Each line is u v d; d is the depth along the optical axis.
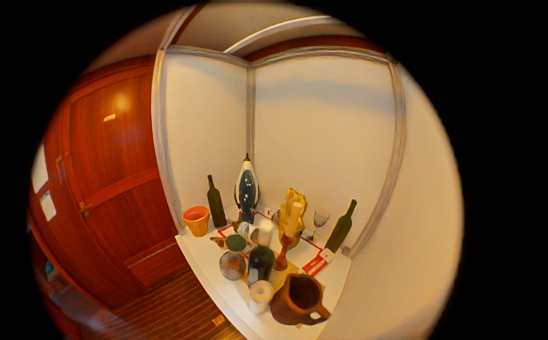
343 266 0.462
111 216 0.514
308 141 0.484
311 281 0.270
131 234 0.671
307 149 0.509
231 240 0.372
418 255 0.055
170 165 0.502
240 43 0.174
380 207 0.311
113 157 0.394
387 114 0.132
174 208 0.585
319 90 0.294
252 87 0.487
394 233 0.172
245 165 0.638
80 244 0.325
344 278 0.409
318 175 0.527
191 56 0.205
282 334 0.273
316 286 0.256
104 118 0.217
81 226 0.324
